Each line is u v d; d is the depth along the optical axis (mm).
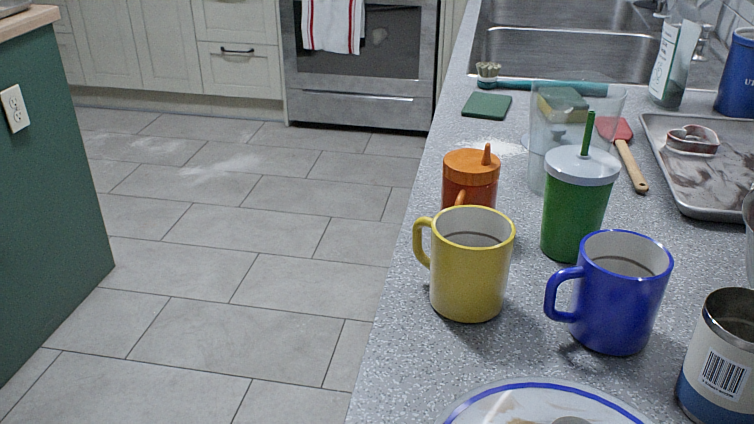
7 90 1637
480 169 715
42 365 1824
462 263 584
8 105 1645
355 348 1892
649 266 596
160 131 3279
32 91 1751
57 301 1947
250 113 3409
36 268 1838
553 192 682
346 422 520
